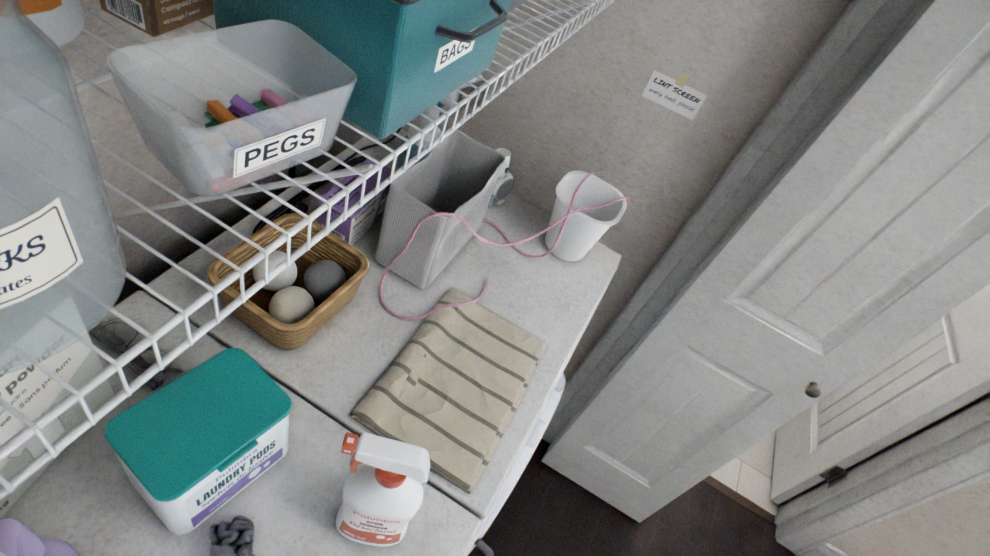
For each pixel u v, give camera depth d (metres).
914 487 1.600
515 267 1.157
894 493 1.646
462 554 0.770
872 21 0.901
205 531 0.705
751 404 1.374
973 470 1.480
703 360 1.366
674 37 1.106
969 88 0.827
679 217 1.329
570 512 1.880
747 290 1.197
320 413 0.844
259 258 0.432
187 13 0.588
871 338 1.125
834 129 0.934
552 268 1.185
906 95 0.862
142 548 0.676
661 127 1.223
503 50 1.289
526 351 1.014
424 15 0.493
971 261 0.959
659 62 1.146
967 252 0.953
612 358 1.623
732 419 1.432
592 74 1.225
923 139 0.890
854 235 1.026
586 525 1.866
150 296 0.895
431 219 0.928
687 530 1.953
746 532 2.010
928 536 1.698
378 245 1.031
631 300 1.465
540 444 2.014
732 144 1.174
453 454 0.851
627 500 1.854
